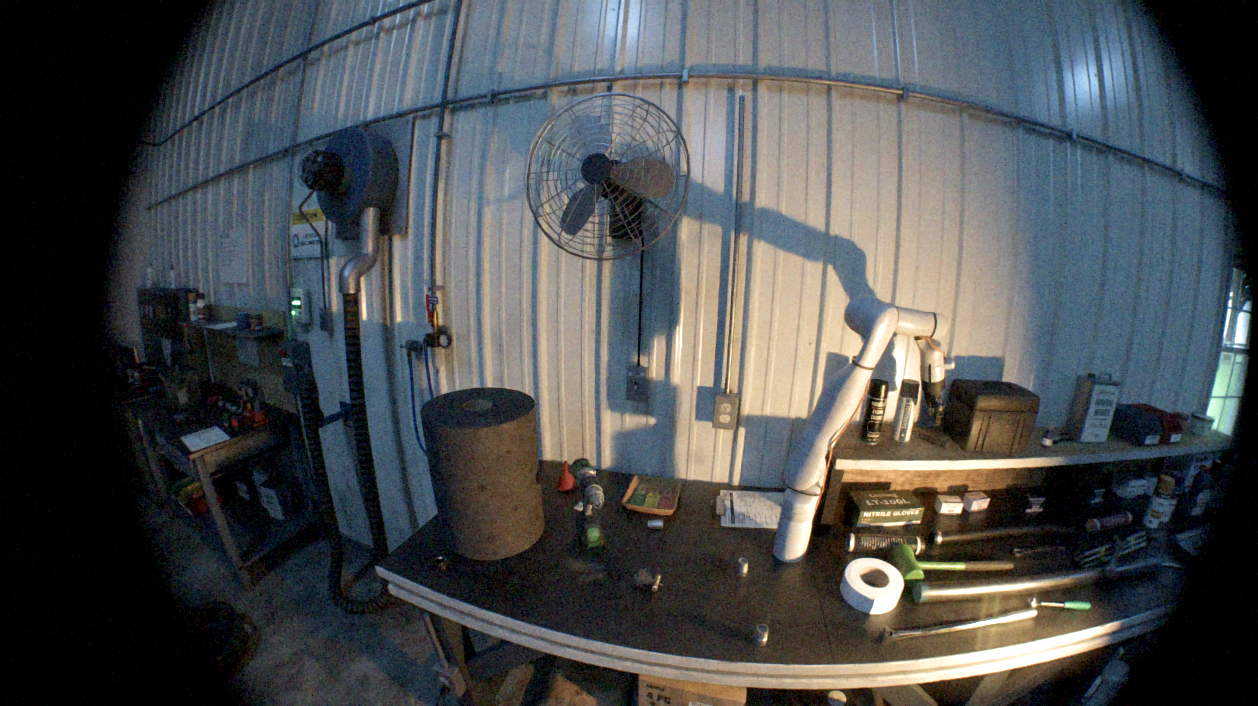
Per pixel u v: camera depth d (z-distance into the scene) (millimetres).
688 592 845
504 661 858
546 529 1048
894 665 592
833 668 610
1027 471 1187
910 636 645
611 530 1077
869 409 1109
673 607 794
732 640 698
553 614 738
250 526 1498
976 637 607
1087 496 932
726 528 1113
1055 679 822
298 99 1401
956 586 728
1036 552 831
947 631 636
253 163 1506
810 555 976
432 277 1365
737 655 657
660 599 818
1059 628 556
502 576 831
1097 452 901
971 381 1105
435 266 1368
